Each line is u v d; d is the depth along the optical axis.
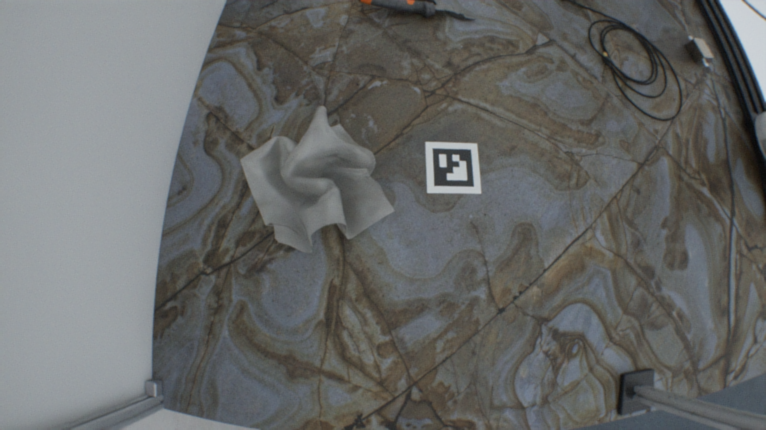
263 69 0.459
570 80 0.476
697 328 0.395
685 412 0.264
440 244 0.412
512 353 0.385
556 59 0.484
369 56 0.468
